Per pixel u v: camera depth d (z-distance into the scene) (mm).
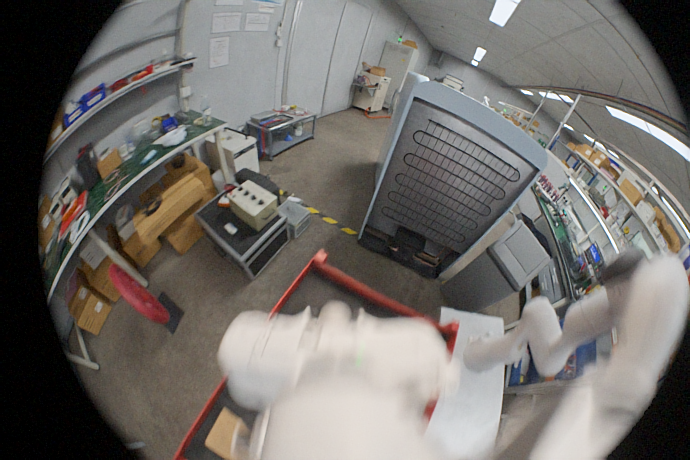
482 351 507
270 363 92
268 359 93
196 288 927
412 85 1248
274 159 2041
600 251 790
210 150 1434
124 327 403
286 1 975
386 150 1792
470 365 528
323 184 1958
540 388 589
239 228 1051
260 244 1050
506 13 1051
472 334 642
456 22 2392
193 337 717
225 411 183
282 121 1875
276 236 1199
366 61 3266
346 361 110
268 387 89
